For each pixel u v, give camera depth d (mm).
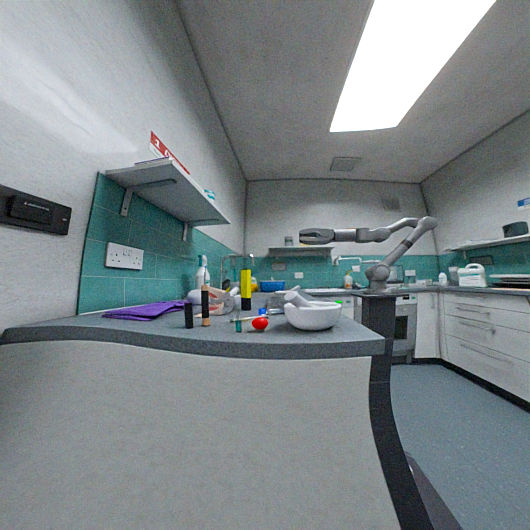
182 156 752
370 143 1438
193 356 230
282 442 204
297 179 2218
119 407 229
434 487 637
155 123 571
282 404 210
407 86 1061
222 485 206
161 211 654
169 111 650
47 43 378
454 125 1322
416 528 506
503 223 1300
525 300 851
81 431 230
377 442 526
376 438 527
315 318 268
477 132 1408
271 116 1185
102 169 395
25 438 236
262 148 1578
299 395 210
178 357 232
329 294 1414
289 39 889
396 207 2037
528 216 1212
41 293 293
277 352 225
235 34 880
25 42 353
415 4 872
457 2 895
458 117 1275
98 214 385
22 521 224
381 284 611
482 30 976
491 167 1396
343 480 195
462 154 1583
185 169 795
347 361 212
